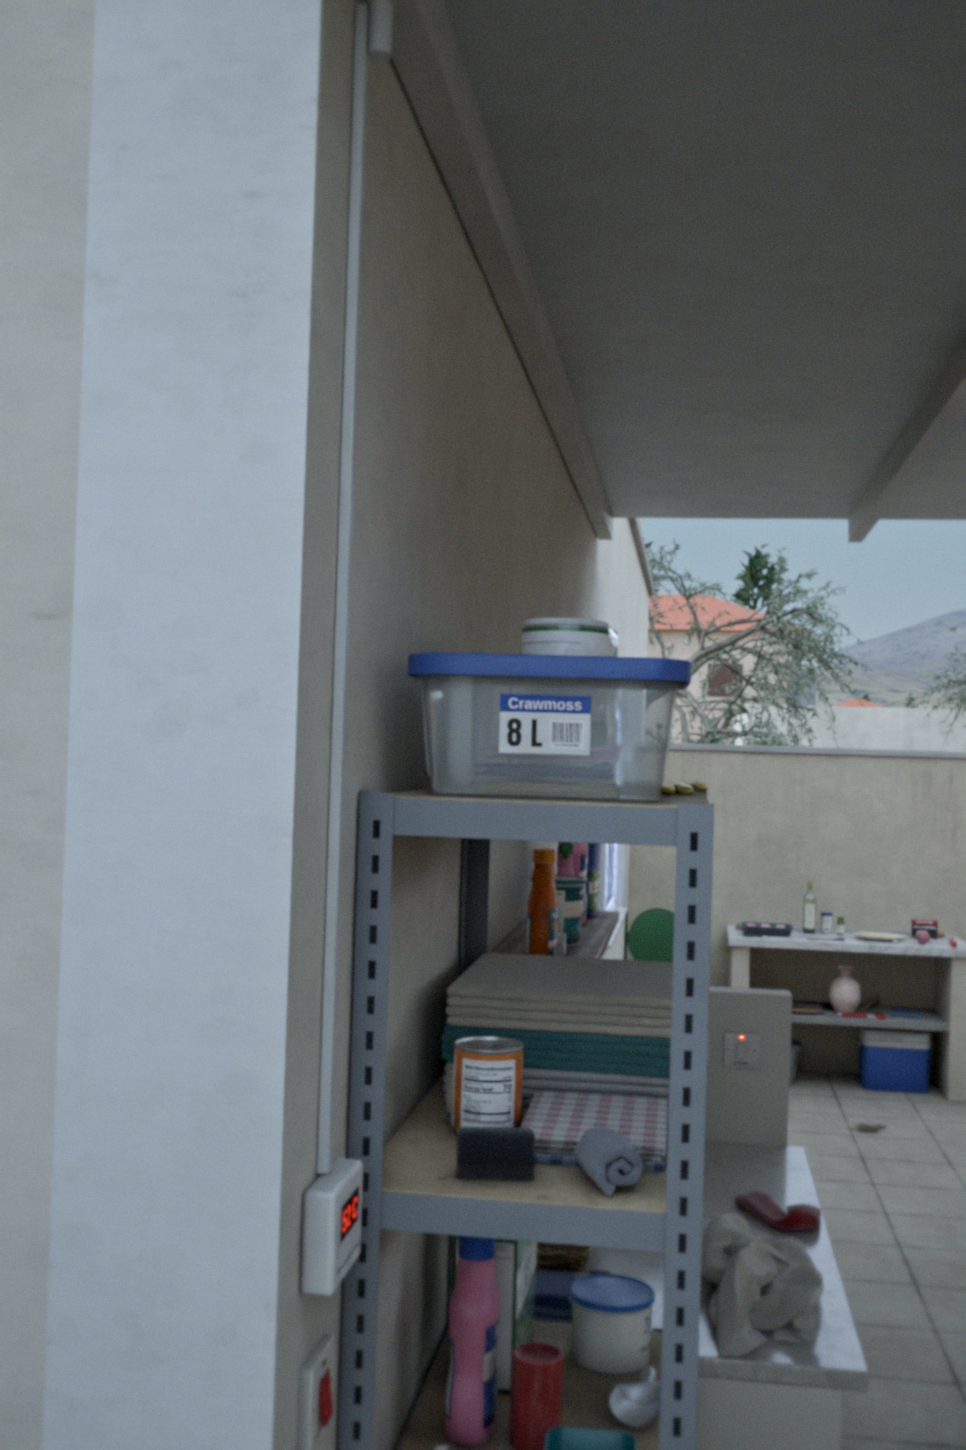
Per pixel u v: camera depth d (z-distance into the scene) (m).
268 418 1.291
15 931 1.316
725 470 4.124
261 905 1.282
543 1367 1.793
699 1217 1.455
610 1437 1.717
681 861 1.465
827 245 2.306
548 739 1.546
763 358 2.965
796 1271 2.419
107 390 1.314
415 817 1.510
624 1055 1.860
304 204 1.291
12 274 1.331
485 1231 1.489
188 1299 1.284
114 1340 1.293
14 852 1.318
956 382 2.863
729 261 2.394
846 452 3.835
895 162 1.980
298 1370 1.352
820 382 3.138
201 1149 1.285
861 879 8.331
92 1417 1.295
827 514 4.801
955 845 8.257
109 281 1.316
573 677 1.524
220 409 1.298
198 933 1.290
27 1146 1.310
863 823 8.336
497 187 2.038
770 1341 2.283
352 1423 1.503
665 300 2.609
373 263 1.527
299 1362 1.355
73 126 1.325
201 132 1.306
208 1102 1.285
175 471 1.303
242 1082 1.281
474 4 1.597
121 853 1.303
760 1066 3.467
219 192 1.303
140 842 1.300
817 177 2.039
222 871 1.288
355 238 1.409
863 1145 6.777
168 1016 1.293
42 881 1.313
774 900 8.402
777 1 1.571
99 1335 1.295
